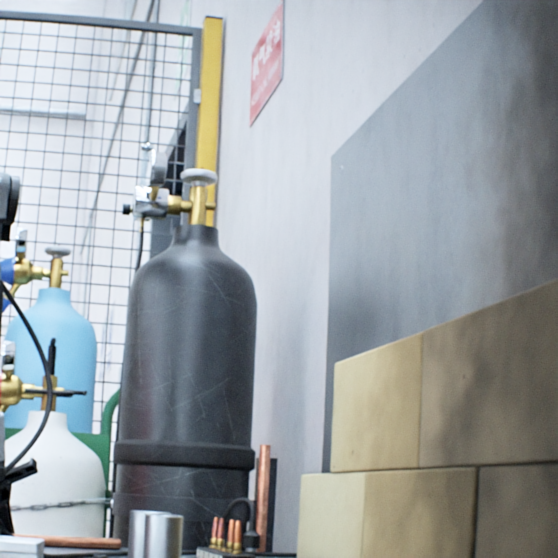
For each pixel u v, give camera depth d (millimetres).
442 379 743
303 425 1636
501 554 618
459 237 1029
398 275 1210
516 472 610
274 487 1640
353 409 950
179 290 1561
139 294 1600
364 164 1365
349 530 932
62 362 2157
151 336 1569
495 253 939
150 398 1554
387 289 1247
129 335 1613
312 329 1624
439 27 1126
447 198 1066
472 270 992
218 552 1173
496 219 939
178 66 3618
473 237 993
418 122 1161
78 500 1875
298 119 1799
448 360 734
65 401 2153
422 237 1136
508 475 621
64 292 2250
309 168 1704
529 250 867
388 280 1245
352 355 1371
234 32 2518
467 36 1014
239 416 1575
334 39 1582
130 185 5301
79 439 2128
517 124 895
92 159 10231
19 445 1893
